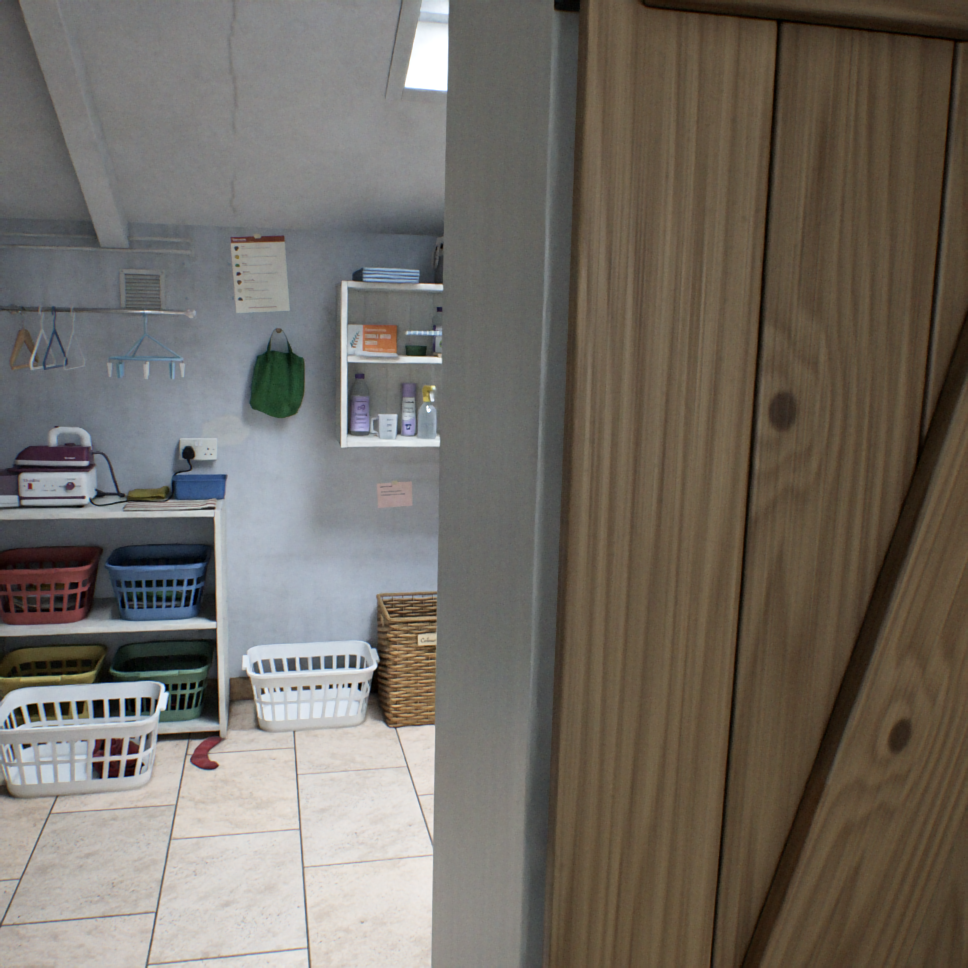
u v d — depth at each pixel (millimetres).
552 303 576
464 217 802
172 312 3473
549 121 558
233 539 3868
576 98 514
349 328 3755
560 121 559
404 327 3874
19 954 2310
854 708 566
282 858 2791
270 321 3759
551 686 618
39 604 3397
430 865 2779
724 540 554
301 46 2735
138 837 2877
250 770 3344
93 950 2340
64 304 3578
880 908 594
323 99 2973
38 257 3530
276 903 2568
